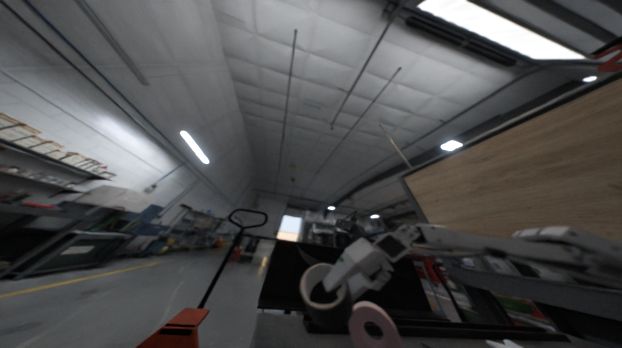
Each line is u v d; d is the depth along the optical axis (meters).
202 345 0.887
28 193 1.562
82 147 1.889
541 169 0.495
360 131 5.642
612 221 0.363
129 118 2.265
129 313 1.096
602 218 0.375
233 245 0.956
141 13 1.977
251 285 2.116
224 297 1.596
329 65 3.633
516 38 2.315
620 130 0.392
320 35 3.115
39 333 0.813
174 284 1.763
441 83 3.660
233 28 3.211
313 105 4.162
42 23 1.359
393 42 3.056
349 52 3.325
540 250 0.127
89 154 1.976
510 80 3.396
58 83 1.553
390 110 4.588
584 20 1.497
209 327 1.063
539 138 0.523
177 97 2.903
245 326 1.133
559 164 0.464
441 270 4.681
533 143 0.532
